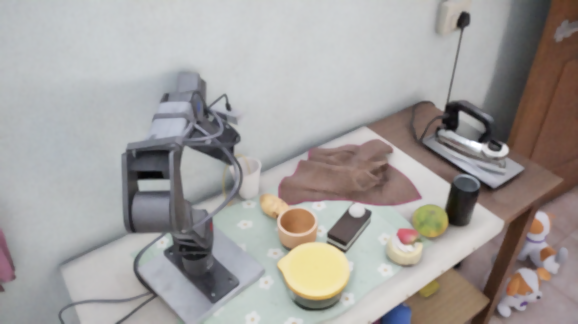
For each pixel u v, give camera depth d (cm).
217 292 97.1
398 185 123.3
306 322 94.1
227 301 98.1
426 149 137.7
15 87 83.9
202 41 100.9
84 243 110.5
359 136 141.9
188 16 96.0
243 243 110.8
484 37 162.6
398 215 115.9
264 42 110.4
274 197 115.5
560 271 196.7
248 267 103.1
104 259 108.8
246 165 122.6
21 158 91.2
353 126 146.2
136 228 69.1
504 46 173.5
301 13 112.1
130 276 104.7
